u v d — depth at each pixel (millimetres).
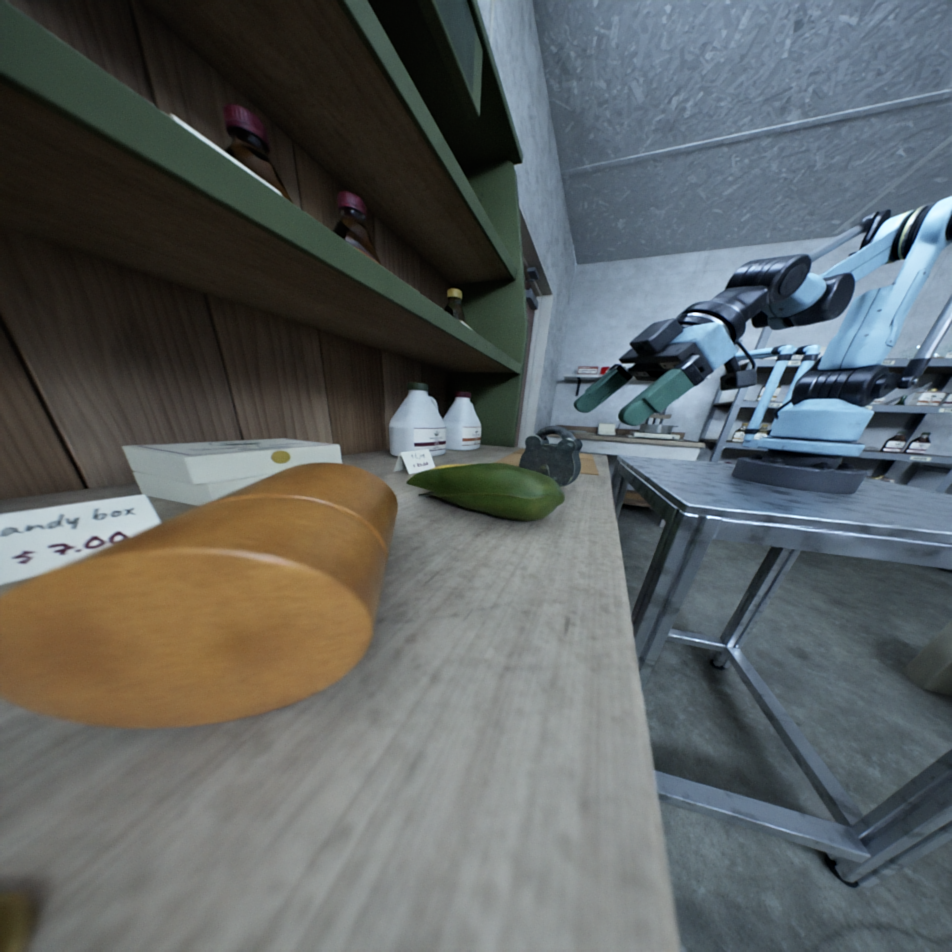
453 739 78
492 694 91
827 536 303
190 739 75
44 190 167
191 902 51
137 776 67
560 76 1007
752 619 828
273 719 81
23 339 225
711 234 1787
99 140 132
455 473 244
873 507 357
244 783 67
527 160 1025
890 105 1036
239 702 75
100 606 57
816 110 1069
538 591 147
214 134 296
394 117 323
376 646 107
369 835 60
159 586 58
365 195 443
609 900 53
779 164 1293
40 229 207
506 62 774
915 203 1467
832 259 1779
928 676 879
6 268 213
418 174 399
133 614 59
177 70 266
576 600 141
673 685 854
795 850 531
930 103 1027
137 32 243
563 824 63
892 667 966
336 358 480
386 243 523
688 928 442
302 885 53
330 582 70
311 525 84
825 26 848
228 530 69
